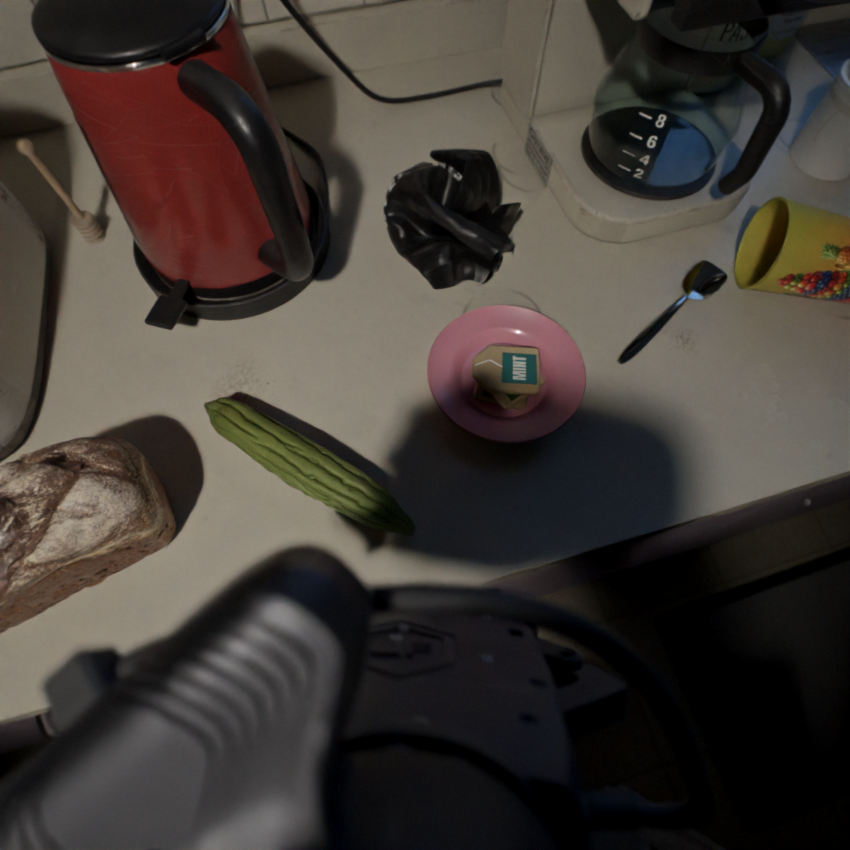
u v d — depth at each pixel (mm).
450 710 138
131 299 493
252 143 310
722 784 1095
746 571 1278
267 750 84
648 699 119
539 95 523
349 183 556
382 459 428
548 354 455
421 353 469
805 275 445
